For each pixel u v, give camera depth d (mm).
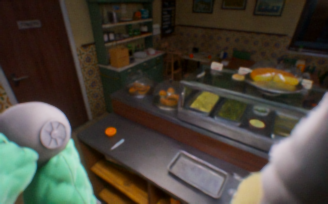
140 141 1278
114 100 1505
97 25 2398
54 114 264
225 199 918
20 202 1770
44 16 1981
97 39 2517
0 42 1729
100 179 1693
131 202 1668
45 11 1975
